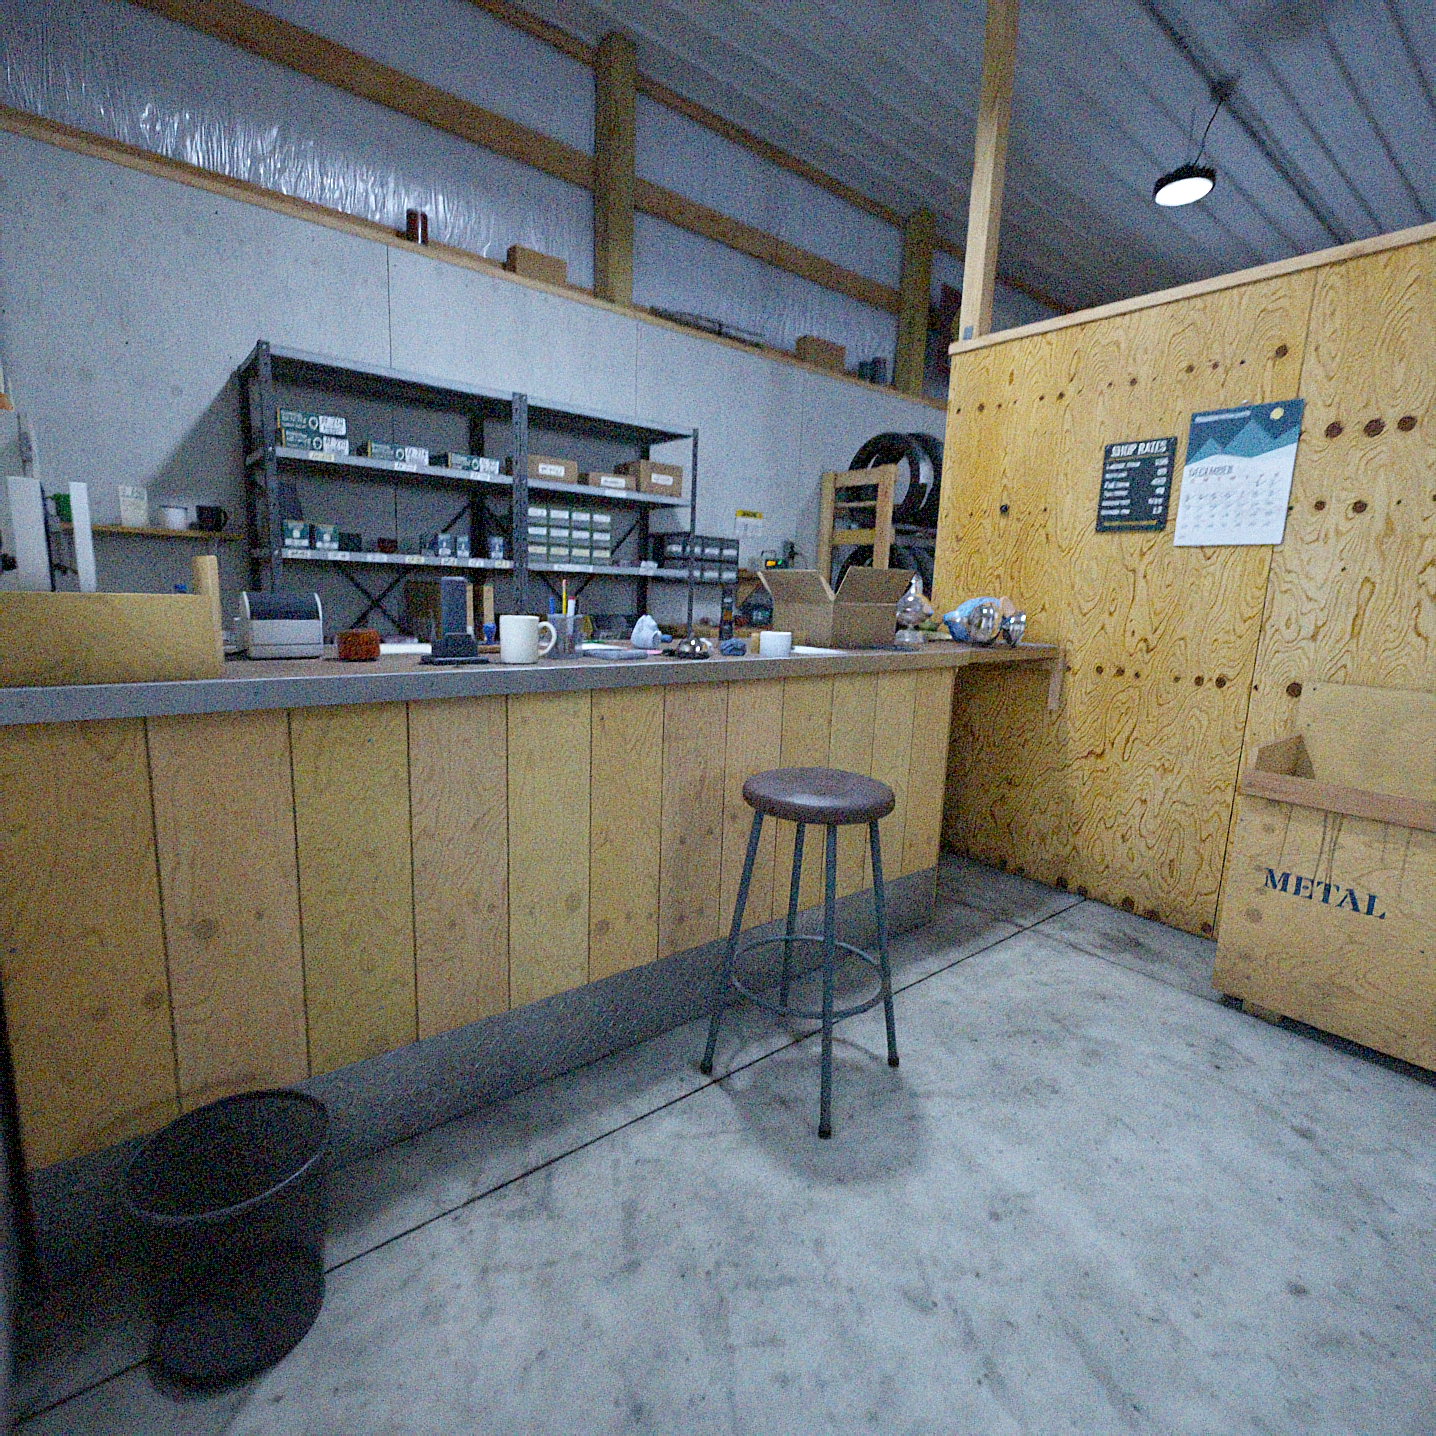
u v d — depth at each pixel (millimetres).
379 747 1367
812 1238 1321
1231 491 2397
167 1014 1222
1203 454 2449
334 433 2721
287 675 1265
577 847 1665
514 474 3110
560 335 3621
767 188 4460
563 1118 1593
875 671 2223
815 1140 1557
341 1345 1108
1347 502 2186
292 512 2854
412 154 3264
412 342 3215
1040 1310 1203
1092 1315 1198
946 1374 1099
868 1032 1947
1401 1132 1648
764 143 4381
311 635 1506
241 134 2897
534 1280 1222
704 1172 1461
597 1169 1458
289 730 1276
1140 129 4167
